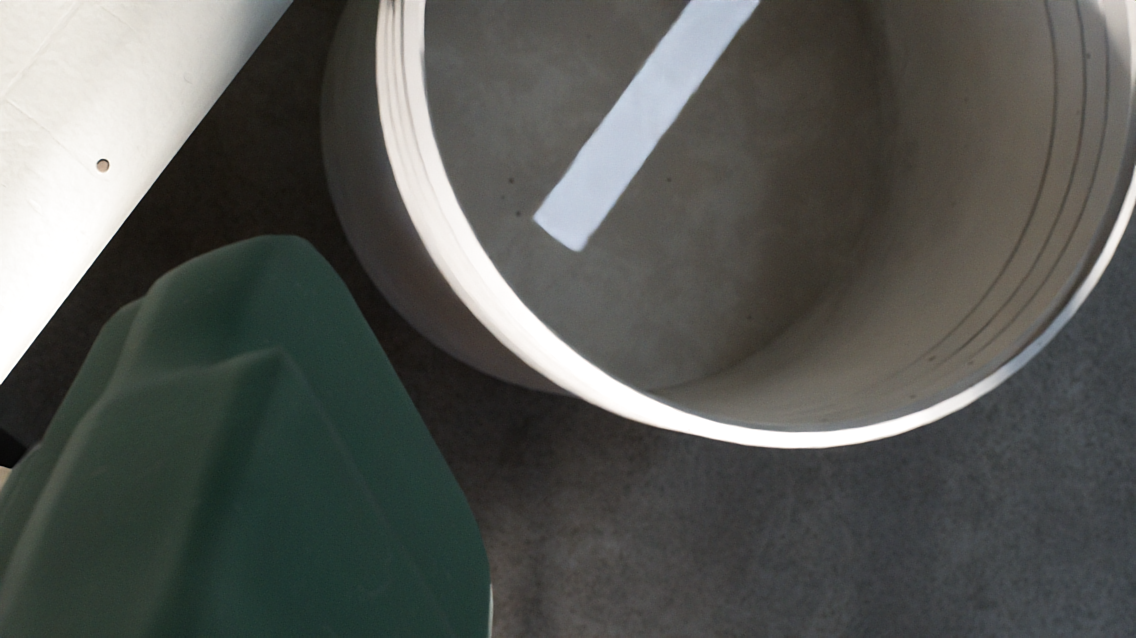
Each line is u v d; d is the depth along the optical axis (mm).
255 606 80
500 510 1031
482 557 126
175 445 89
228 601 77
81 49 256
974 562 1099
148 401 96
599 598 1043
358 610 90
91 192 259
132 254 985
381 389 120
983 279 883
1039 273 842
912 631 1089
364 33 883
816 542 1075
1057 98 882
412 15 742
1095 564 1118
